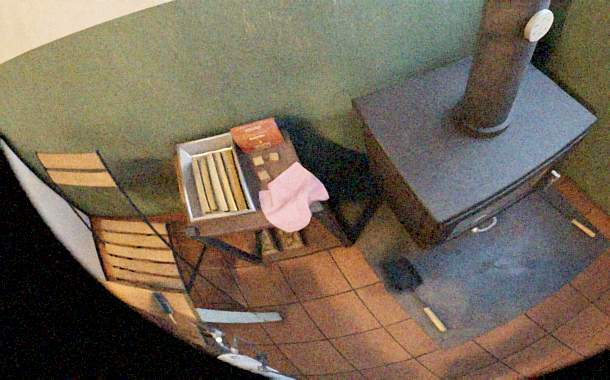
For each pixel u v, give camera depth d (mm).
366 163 1363
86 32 498
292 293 739
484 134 722
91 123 580
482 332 564
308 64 897
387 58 1039
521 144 706
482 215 766
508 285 786
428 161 678
